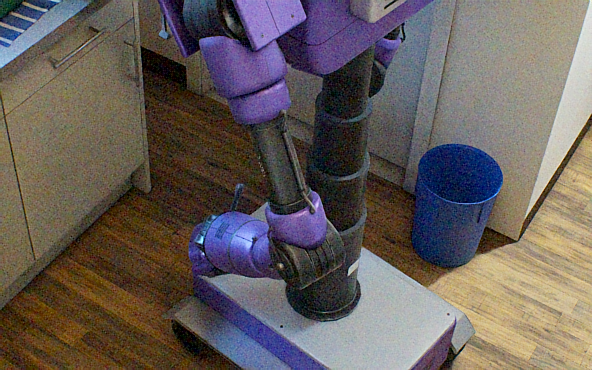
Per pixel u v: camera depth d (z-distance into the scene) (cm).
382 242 321.0
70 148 280.4
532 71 280.2
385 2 181.4
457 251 308.4
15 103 250.0
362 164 232.1
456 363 288.9
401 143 338.1
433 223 301.7
